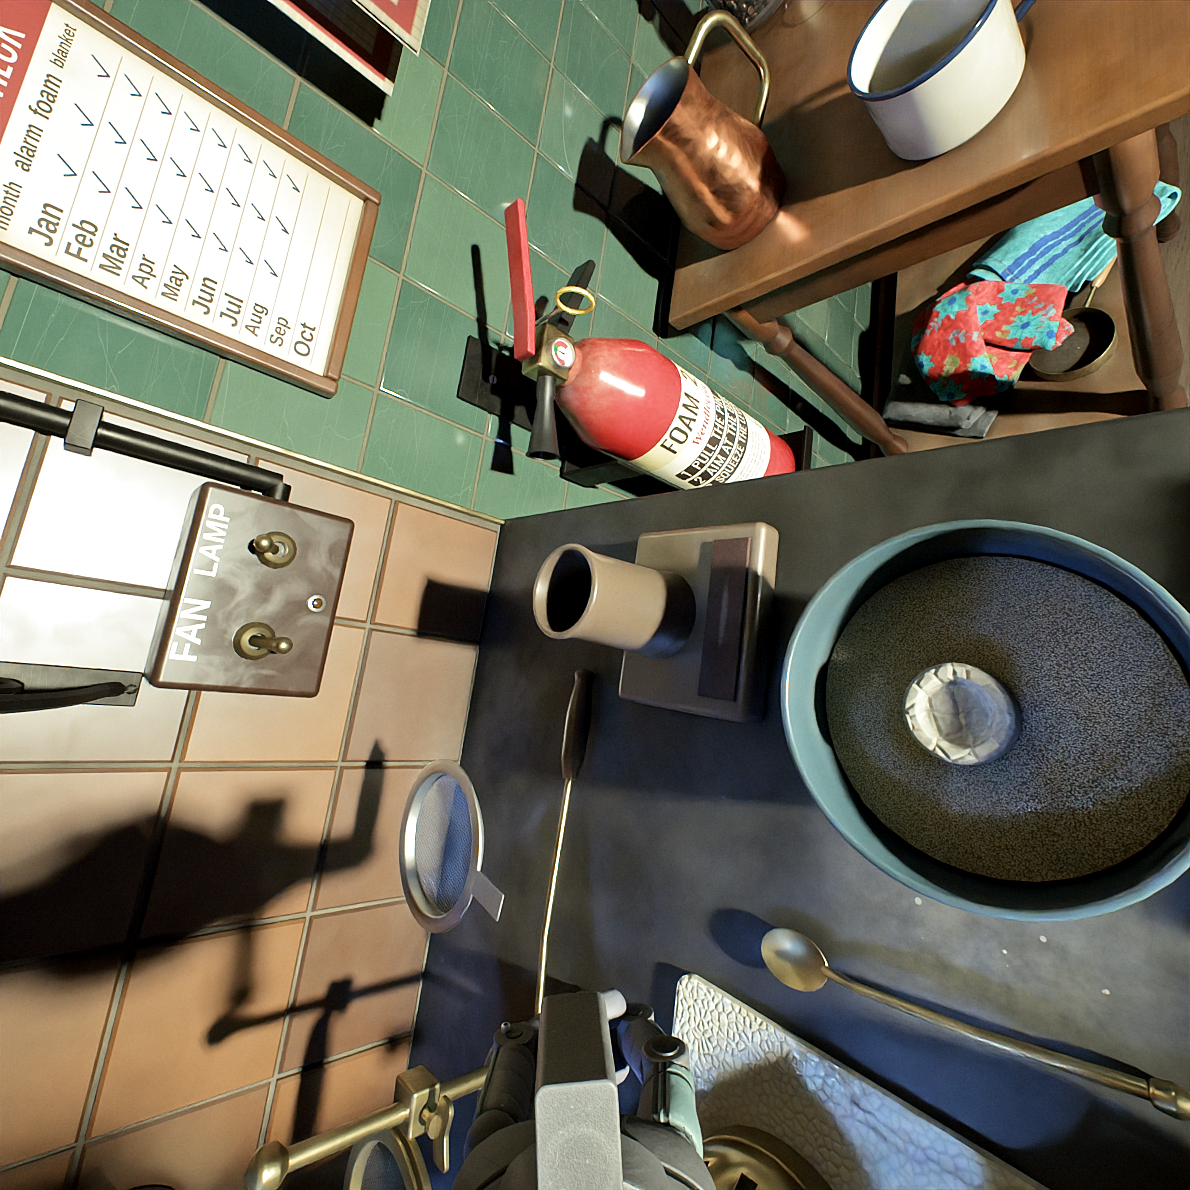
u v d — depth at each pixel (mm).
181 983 350
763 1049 256
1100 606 177
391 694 444
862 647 227
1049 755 178
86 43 341
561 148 602
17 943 304
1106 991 187
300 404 422
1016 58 411
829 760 225
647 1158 113
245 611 343
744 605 293
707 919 293
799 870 265
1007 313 858
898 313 1047
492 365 530
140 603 343
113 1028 329
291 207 415
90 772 326
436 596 472
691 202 551
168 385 369
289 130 423
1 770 303
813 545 295
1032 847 176
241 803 375
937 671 197
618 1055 180
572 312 450
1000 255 893
